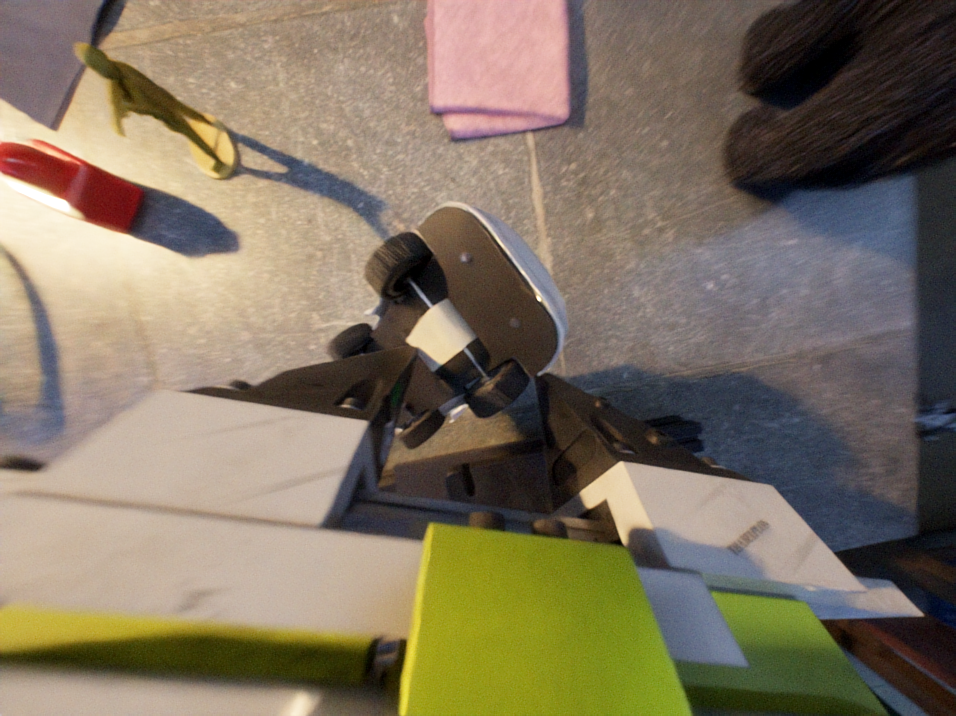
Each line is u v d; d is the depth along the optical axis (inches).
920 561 32.65
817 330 9.97
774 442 10.34
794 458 10.43
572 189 9.17
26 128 8.39
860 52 6.32
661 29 8.78
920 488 43.13
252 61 8.44
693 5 8.74
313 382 2.55
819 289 9.82
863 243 9.71
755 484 2.34
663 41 8.81
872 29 6.29
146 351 9.18
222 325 9.19
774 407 10.20
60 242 8.75
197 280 9.02
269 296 9.15
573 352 9.72
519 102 8.45
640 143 9.10
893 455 10.57
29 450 9.36
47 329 9.00
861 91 5.93
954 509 43.73
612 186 9.20
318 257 9.09
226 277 9.04
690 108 9.05
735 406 10.14
